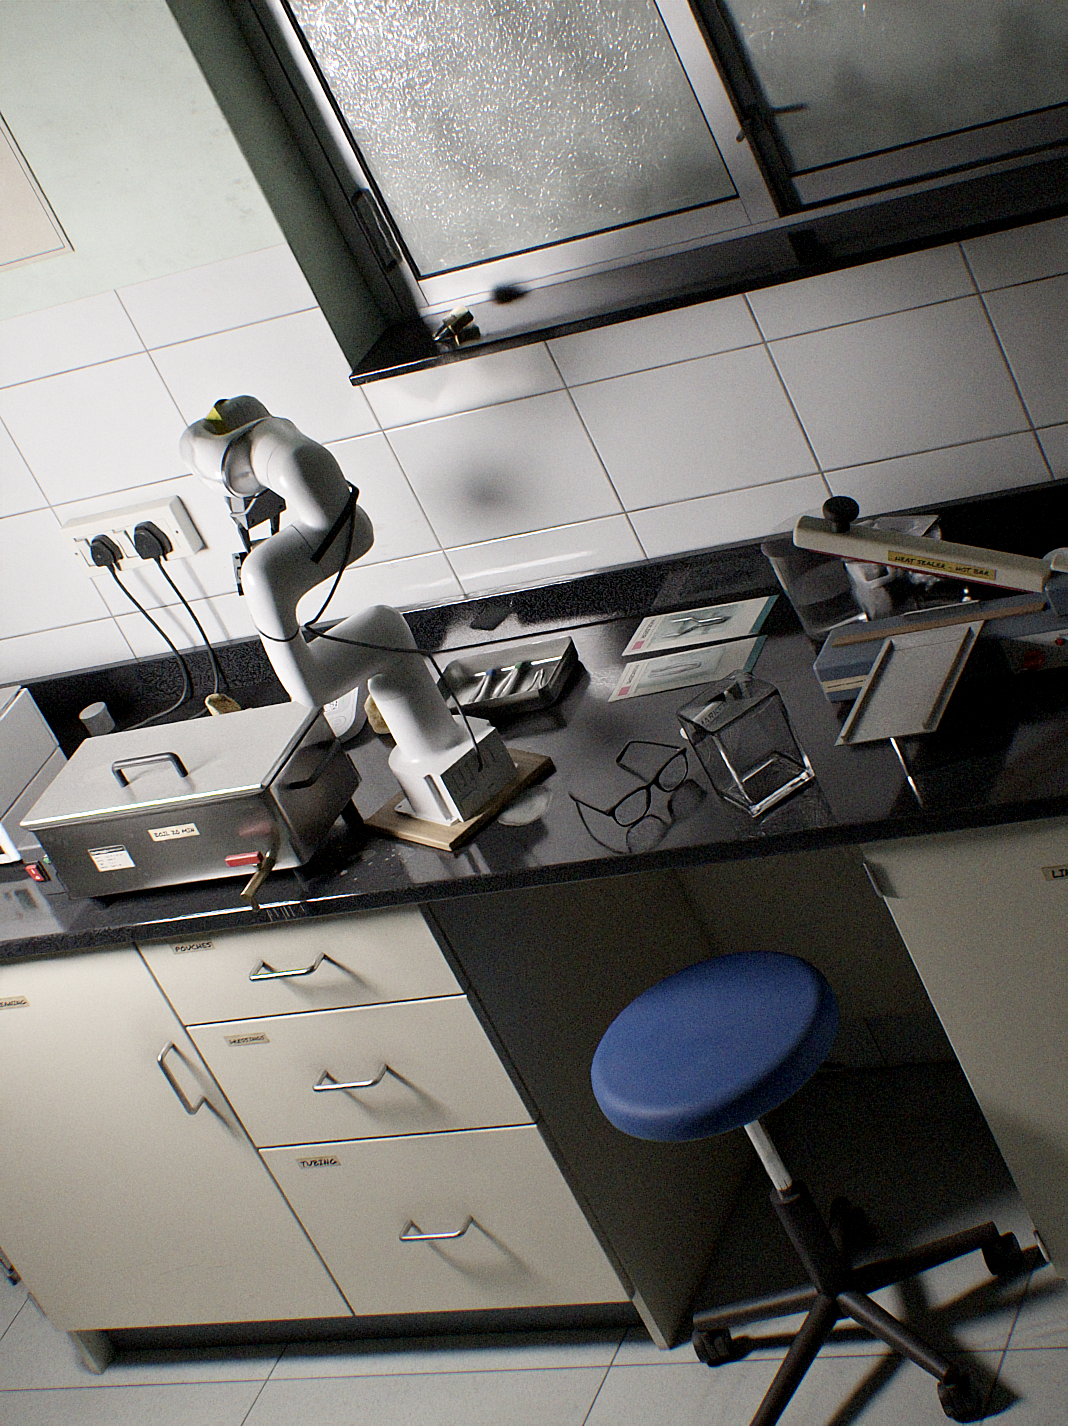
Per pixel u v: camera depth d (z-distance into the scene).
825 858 4.523
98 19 4.185
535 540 4.428
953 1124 4.591
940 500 4.143
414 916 4.087
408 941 4.118
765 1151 4.107
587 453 4.307
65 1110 4.583
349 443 4.448
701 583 4.316
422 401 4.358
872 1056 4.771
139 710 4.839
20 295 4.510
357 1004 4.224
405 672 4.041
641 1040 4.068
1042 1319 4.168
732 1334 4.408
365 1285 4.567
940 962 3.804
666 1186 4.493
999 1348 4.157
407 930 4.106
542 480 4.362
